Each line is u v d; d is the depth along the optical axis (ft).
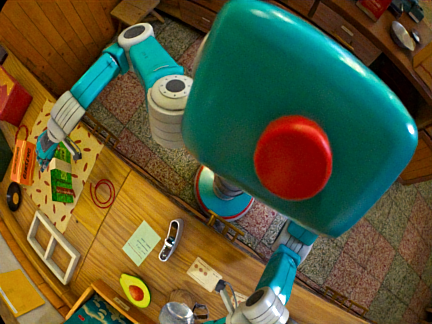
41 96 2.120
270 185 0.417
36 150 1.329
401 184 4.905
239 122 0.422
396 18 2.713
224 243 1.996
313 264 4.848
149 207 2.009
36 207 1.914
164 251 1.636
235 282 1.942
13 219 1.798
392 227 5.088
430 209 5.255
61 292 1.631
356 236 5.002
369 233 5.030
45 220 1.824
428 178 3.836
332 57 0.321
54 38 3.633
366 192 0.398
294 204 0.470
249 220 4.947
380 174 0.369
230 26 0.348
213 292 1.916
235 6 0.337
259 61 0.354
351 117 0.342
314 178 0.378
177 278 1.919
